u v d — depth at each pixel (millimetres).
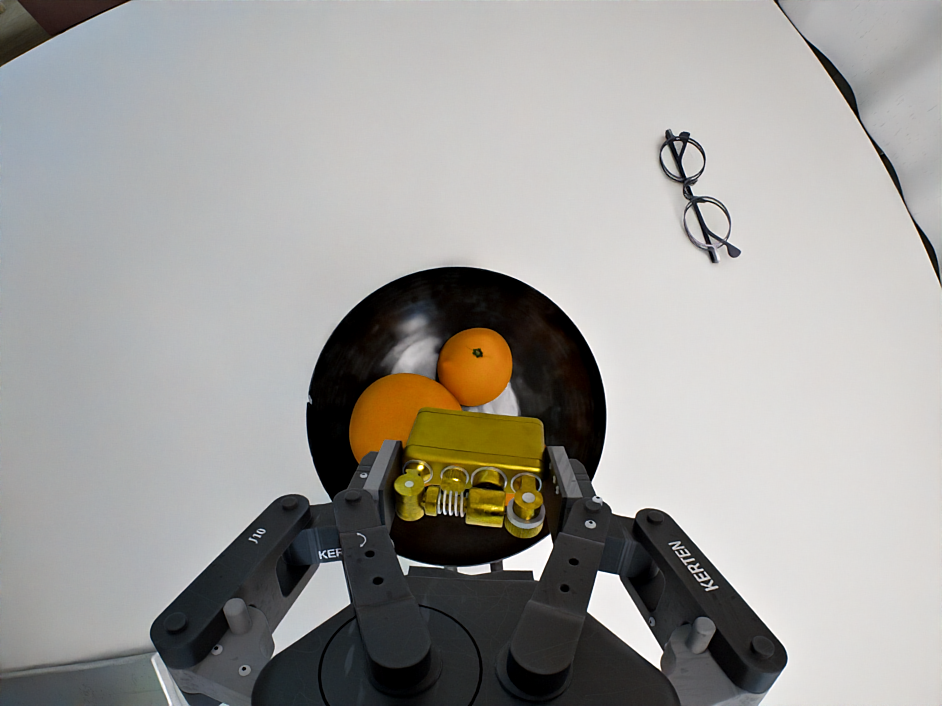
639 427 314
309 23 370
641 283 335
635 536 111
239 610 76
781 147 376
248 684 65
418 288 274
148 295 311
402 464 158
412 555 237
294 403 304
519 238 336
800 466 315
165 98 347
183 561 277
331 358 261
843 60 400
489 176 344
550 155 352
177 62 356
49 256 312
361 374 279
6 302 301
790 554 301
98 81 350
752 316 337
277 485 292
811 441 320
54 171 328
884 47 344
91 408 292
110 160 332
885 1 313
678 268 340
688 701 64
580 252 337
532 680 61
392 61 364
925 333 350
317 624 276
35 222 317
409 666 61
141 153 335
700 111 375
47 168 328
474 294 282
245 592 84
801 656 284
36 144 333
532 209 341
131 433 291
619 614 288
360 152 343
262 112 347
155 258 317
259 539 98
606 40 385
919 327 351
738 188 360
